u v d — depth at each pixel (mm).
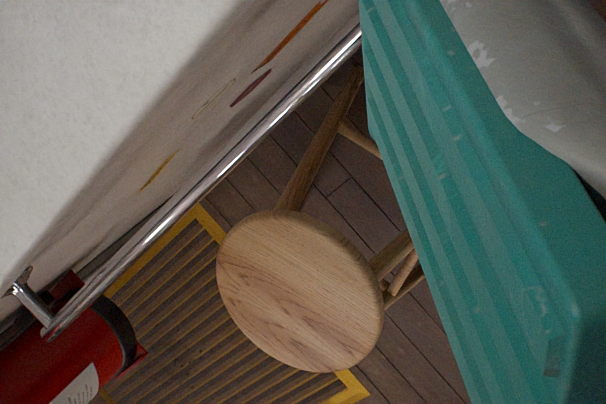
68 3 382
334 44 509
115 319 1227
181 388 2242
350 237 1729
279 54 978
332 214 1722
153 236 670
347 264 1174
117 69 387
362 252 1733
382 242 1696
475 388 53
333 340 1261
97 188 755
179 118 780
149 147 791
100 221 1019
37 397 1094
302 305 1258
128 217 1290
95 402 2483
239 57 744
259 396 2105
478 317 50
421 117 56
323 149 1359
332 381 1956
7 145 450
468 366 54
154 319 2154
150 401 2339
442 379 1798
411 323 1763
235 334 2035
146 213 1524
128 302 2171
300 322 1277
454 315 57
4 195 473
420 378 1827
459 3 50
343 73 1550
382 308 1203
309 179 1309
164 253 2014
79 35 388
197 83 684
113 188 844
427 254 62
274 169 1737
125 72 386
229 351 2078
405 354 1814
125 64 383
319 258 1194
